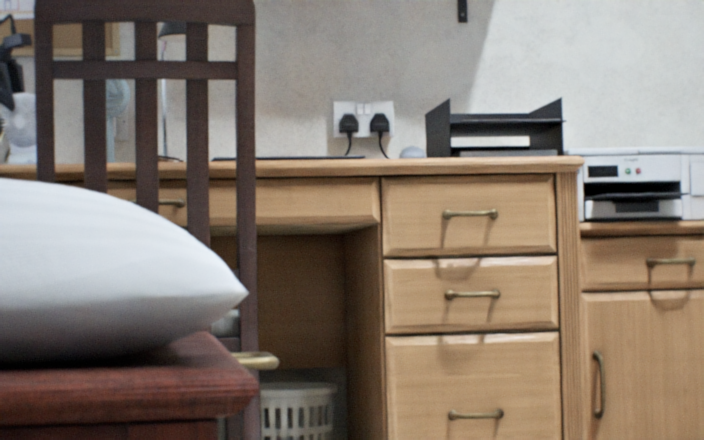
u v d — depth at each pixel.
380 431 3.162
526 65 3.872
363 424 3.433
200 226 2.894
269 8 3.796
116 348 0.920
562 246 3.171
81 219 0.918
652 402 3.404
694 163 3.481
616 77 3.900
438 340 3.131
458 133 3.418
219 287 0.875
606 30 3.902
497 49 3.864
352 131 3.761
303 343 3.712
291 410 3.652
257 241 3.708
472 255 3.162
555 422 3.152
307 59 3.802
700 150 3.500
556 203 3.179
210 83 3.770
